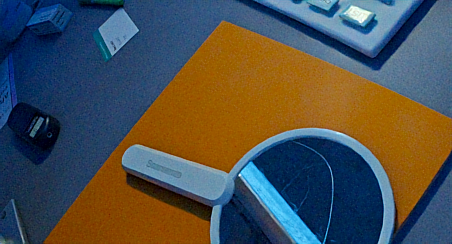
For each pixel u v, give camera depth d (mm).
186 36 387
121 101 390
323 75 269
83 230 319
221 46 341
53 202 371
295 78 281
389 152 217
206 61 342
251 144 273
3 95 583
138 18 458
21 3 668
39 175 409
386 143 221
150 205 294
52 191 381
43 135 411
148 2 465
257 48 317
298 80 279
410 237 193
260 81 297
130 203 306
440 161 198
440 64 231
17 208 395
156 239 275
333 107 252
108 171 339
